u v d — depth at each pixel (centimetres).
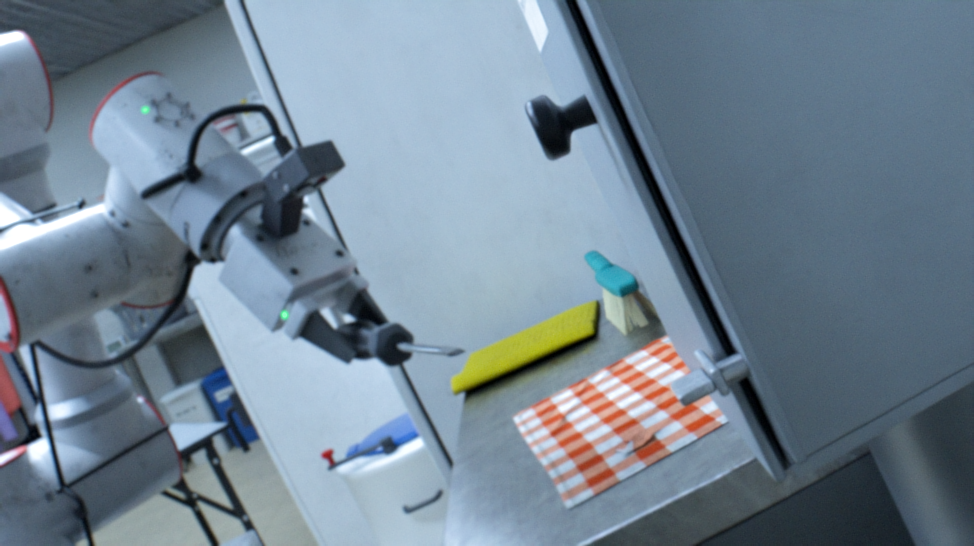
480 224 150.5
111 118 69.6
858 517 73.8
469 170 150.9
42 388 88.3
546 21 55.8
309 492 250.6
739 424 52.0
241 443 258.1
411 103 149.3
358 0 148.4
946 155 52.2
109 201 71.6
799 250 49.6
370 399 258.4
